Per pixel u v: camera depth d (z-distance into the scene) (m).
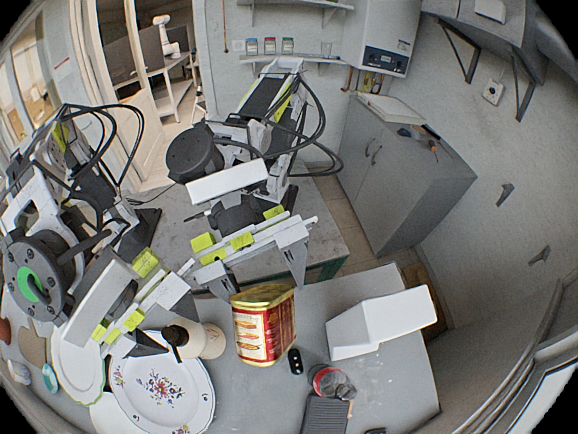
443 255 1.123
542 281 0.339
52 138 0.118
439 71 0.817
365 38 0.810
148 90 1.745
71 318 0.077
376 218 1.240
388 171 1.041
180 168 0.200
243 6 0.760
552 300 0.195
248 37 0.945
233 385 0.280
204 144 0.203
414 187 0.852
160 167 1.960
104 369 0.227
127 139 1.429
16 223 0.062
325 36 0.997
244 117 0.343
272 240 0.267
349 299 0.394
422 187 0.797
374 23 0.725
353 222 1.574
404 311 0.192
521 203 0.507
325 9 0.813
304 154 1.831
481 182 0.764
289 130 0.305
